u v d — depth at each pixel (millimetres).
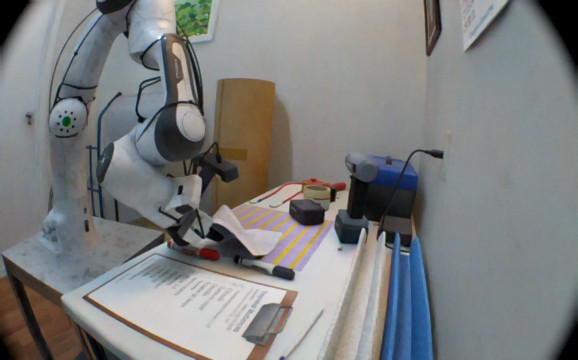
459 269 397
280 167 1525
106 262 603
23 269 463
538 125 180
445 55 677
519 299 177
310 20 1304
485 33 311
